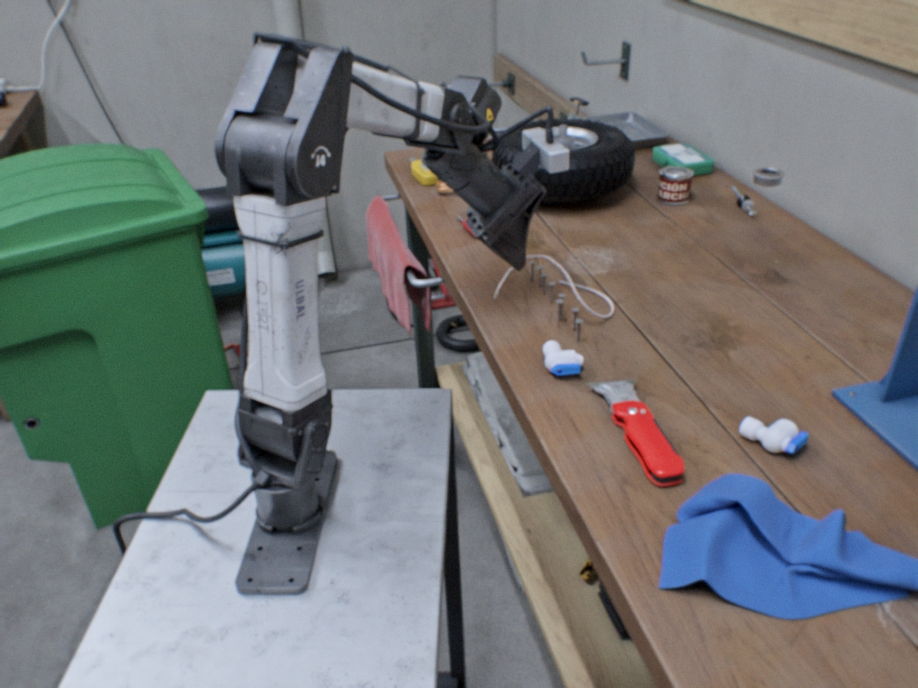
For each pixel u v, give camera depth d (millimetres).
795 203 1288
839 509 736
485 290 1124
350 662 675
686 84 1555
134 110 2573
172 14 2449
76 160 1776
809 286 1089
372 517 818
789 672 598
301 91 634
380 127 749
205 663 681
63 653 1646
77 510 2006
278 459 784
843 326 999
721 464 795
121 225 1594
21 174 1726
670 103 1629
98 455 1848
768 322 1016
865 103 1101
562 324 1036
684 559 680
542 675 1549
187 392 1851
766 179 978
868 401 857
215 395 1016
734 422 850
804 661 605
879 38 1033
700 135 1537
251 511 834
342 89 647
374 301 2844
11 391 1675
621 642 1259
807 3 1155
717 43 1428
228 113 659
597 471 796
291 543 780
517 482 1579
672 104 1622
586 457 814
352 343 2613
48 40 2408
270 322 699
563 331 1022
